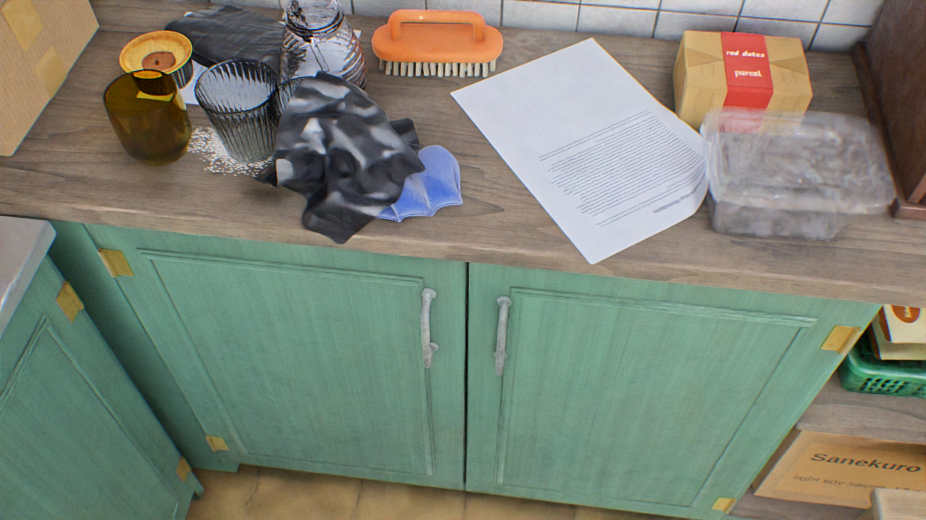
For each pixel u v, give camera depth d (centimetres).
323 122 81.9
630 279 89.3
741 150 94.1
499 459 130.5
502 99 99.0
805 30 104.3
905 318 115.3
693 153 93.1
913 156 86.0
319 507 152.9
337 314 102.1
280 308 102.6
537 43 105.4
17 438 89.8
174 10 109.5
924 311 115.2
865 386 114.7
